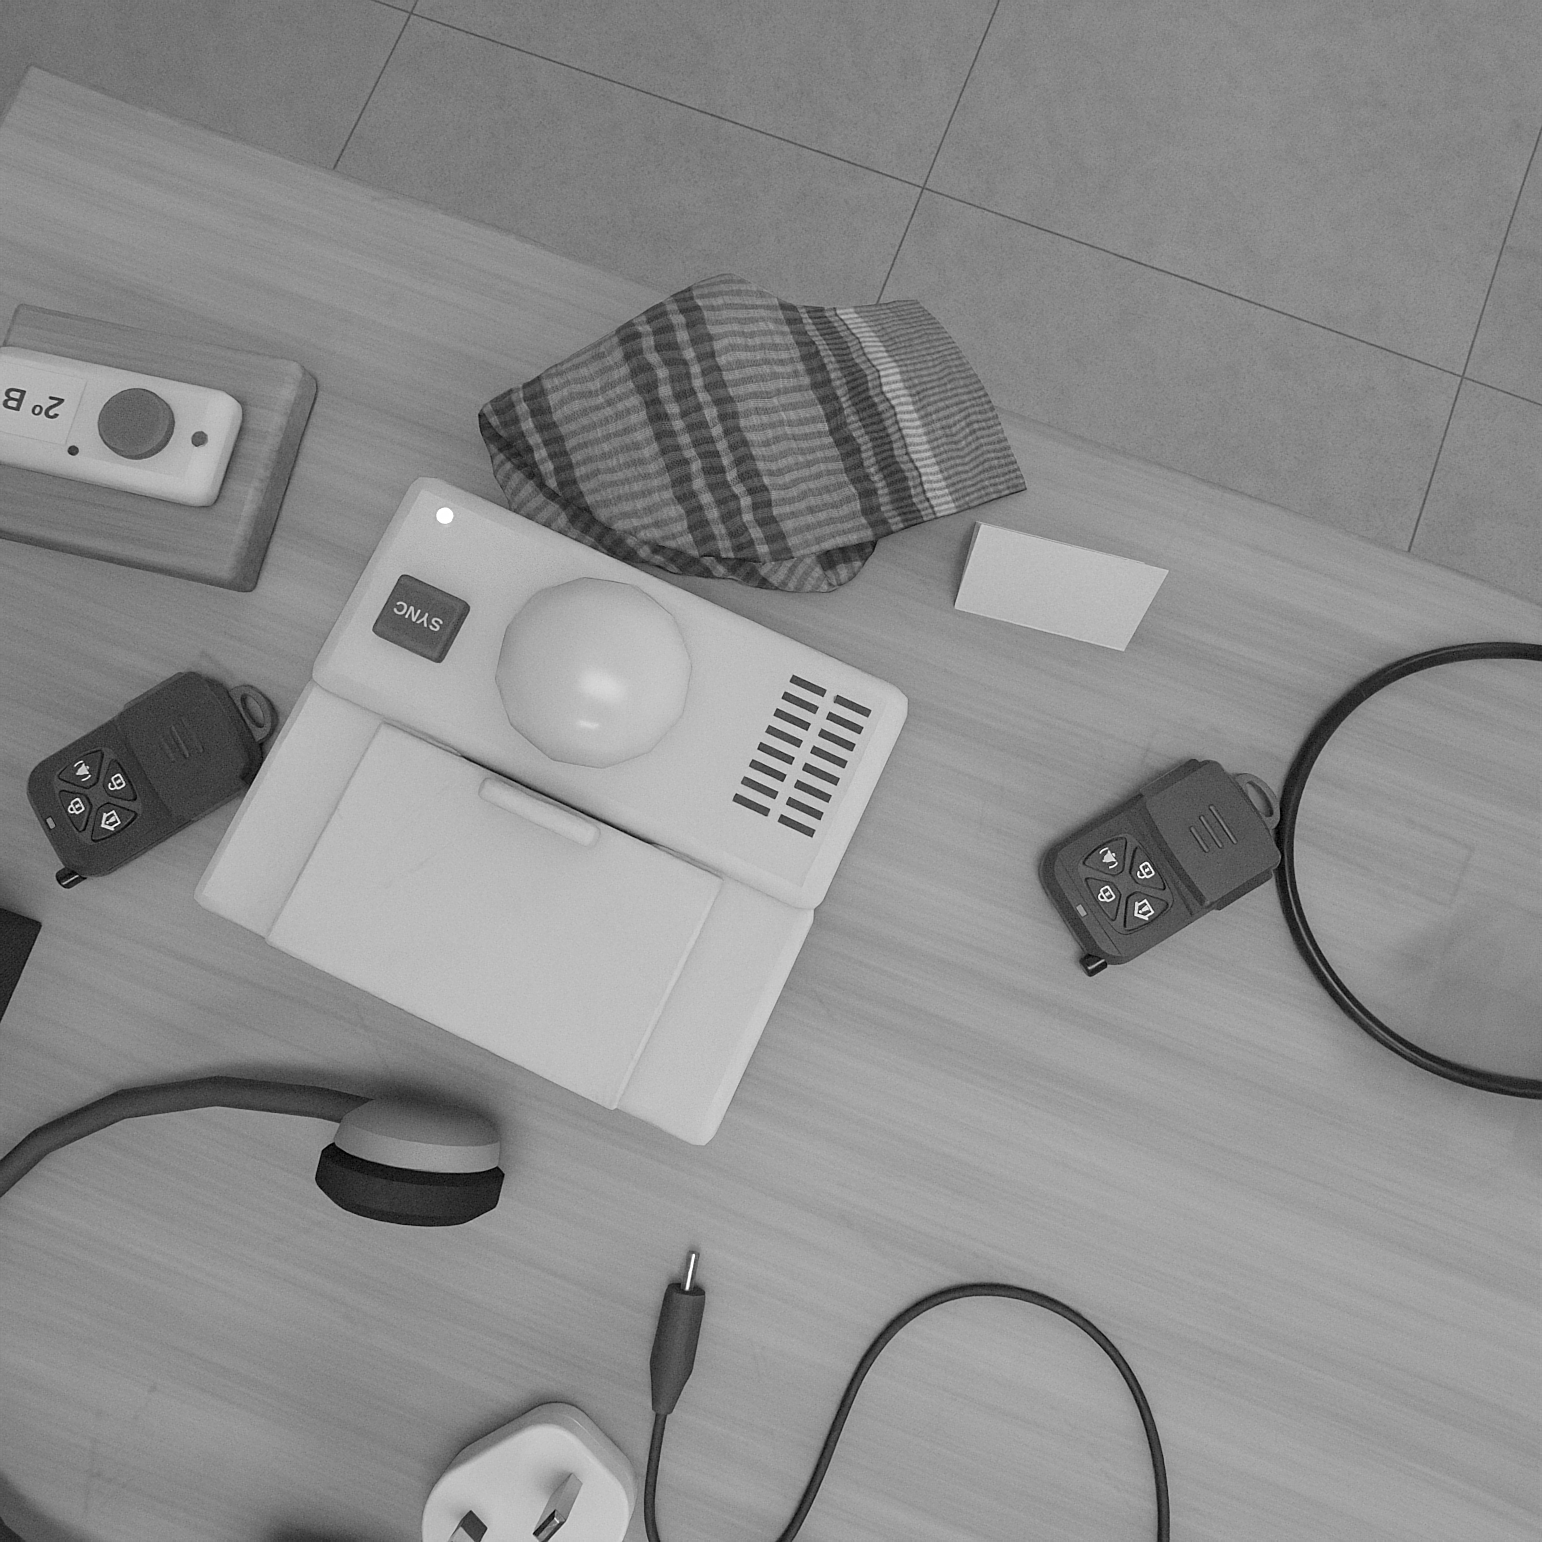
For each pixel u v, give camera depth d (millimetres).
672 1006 311
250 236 384
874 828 354
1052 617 356
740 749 317
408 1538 325
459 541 326
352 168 1311
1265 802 354
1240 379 1267
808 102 1320
